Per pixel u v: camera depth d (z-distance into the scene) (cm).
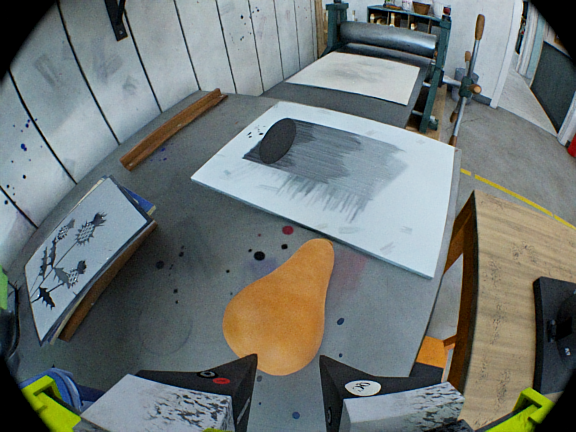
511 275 21.3
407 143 31.1
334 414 6.9
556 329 14.7
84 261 20.3
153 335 18.8
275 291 14.3
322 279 17.2
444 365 72.4
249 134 35.1
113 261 20.3
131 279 22.5
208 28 46.3
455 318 94.6
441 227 22.4
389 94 48.7
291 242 23.8
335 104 47.0
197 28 43.9
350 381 7.7
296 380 16.1
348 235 23.0
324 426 13.7
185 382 6.7
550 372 12.1
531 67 298.5
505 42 152.4
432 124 63.3
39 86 21.7
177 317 19.8
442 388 5.8
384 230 23.0
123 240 21.4
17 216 25.3
